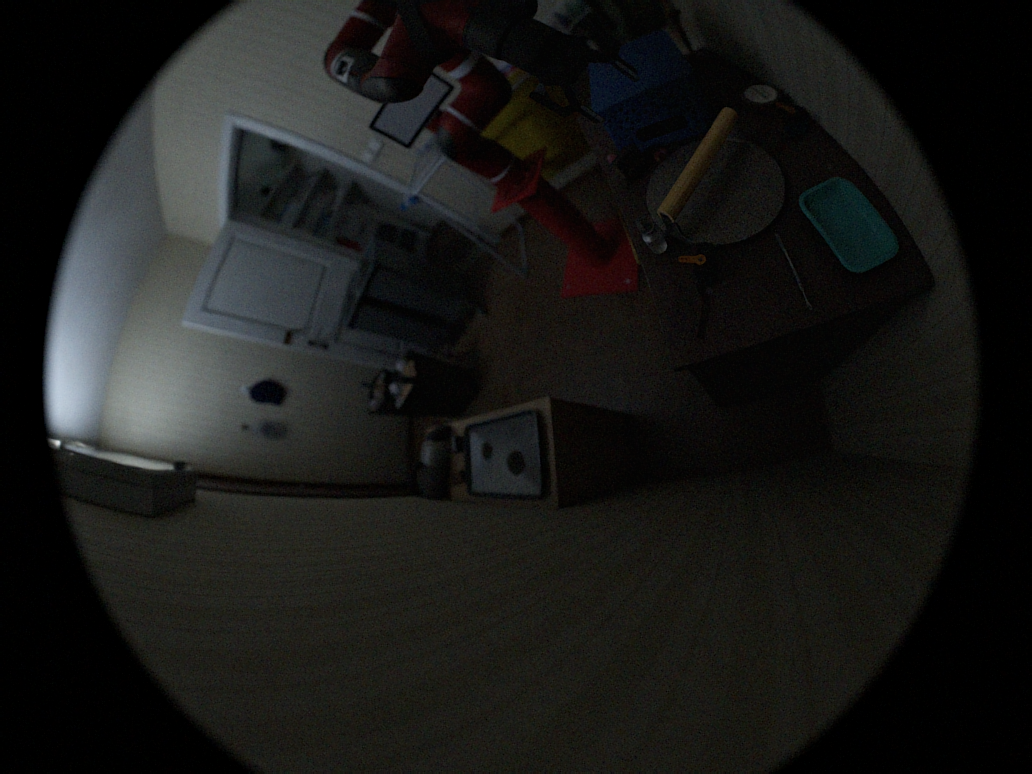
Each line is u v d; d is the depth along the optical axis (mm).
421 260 1872
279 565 213
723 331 286
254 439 1504
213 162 804
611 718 63
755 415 781
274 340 1503
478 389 1906
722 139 233
